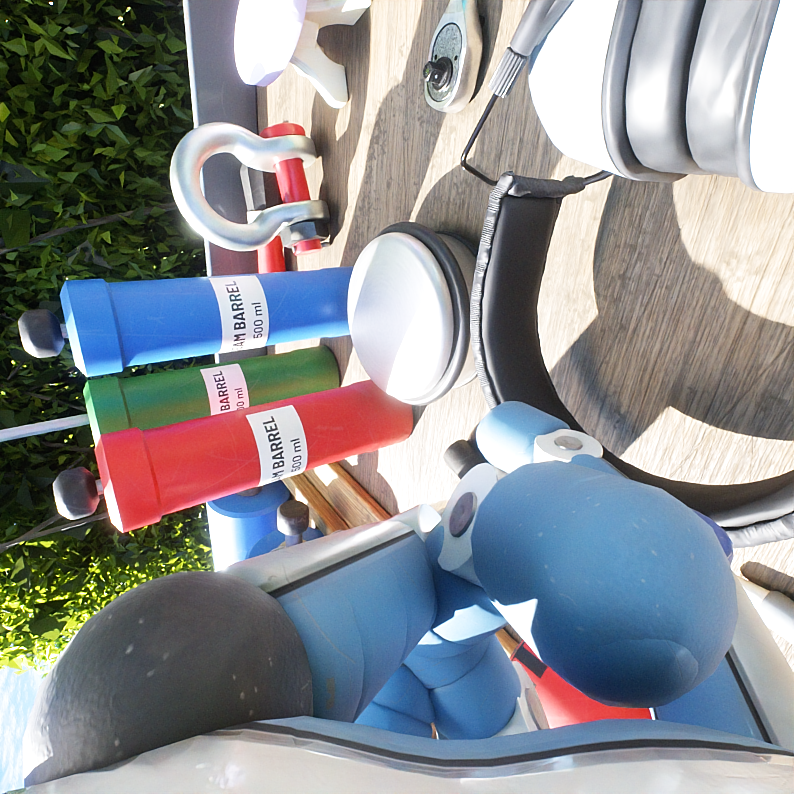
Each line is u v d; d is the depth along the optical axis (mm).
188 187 306
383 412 310
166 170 1704
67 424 313
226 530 486
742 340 156
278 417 276
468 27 209
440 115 251
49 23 1302
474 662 73
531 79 123
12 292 2030
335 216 363
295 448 276
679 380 176
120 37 1539
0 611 2040
